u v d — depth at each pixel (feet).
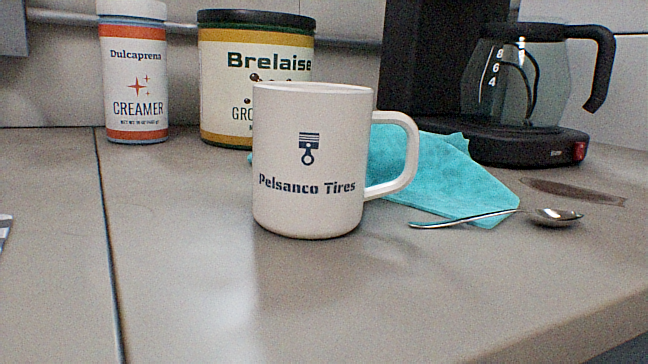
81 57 1.961
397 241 0.922
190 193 1.157
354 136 0.862
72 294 0.653
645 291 0.782
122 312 0.624
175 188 1.192
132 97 1.646
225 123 1.707
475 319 0.650
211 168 1.424
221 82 1.671
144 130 1.696
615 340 0.769
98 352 0.532
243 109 1.675
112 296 0.661
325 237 0.900
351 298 0.688
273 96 0.833
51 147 1.579
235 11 1.582
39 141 1.664
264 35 1.609
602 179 1.586
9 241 0.814
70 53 1.937
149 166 1.402
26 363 0.506
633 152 2.202
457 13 2.065
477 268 0.818
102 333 0.568
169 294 0.669
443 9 2.019
